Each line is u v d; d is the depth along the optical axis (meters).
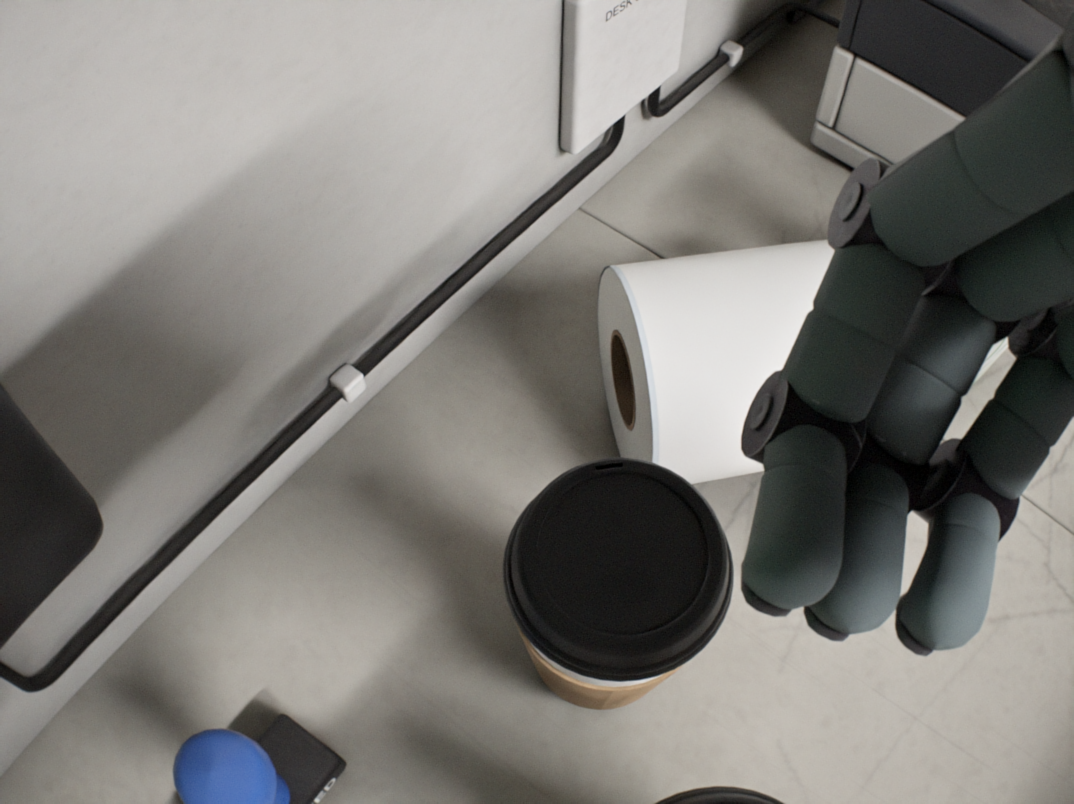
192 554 0.348
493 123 0.352
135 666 0.333
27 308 0.214
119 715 0.321
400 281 0.364
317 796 0.297
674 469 0.326
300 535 0.366
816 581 0.112
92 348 0.244
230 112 0.238
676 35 0.411
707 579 0.245
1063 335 0.122
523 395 0.402
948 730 0.318
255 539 0.364
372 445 0.388
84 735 0.315
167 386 0.282
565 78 0.368
